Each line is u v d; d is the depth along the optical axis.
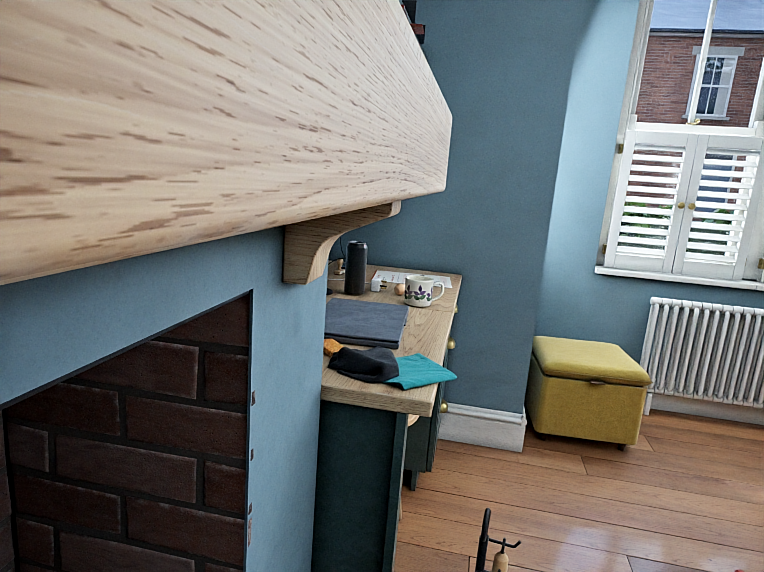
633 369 2.204
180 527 0.682
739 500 1.977
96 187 0.075
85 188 0.073
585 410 2.235
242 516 0.662
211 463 0.654
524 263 2.073
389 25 0.259
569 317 2.780
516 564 1.554
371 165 0.255
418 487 1.904
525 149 1.991
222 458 0.651
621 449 2.285
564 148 2.625
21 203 0.063
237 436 0.638
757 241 2.593
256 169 0.127
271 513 0.744
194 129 0.099
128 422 0.668
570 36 1.886
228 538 0.669
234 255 0.537
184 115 0.095
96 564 0.724
